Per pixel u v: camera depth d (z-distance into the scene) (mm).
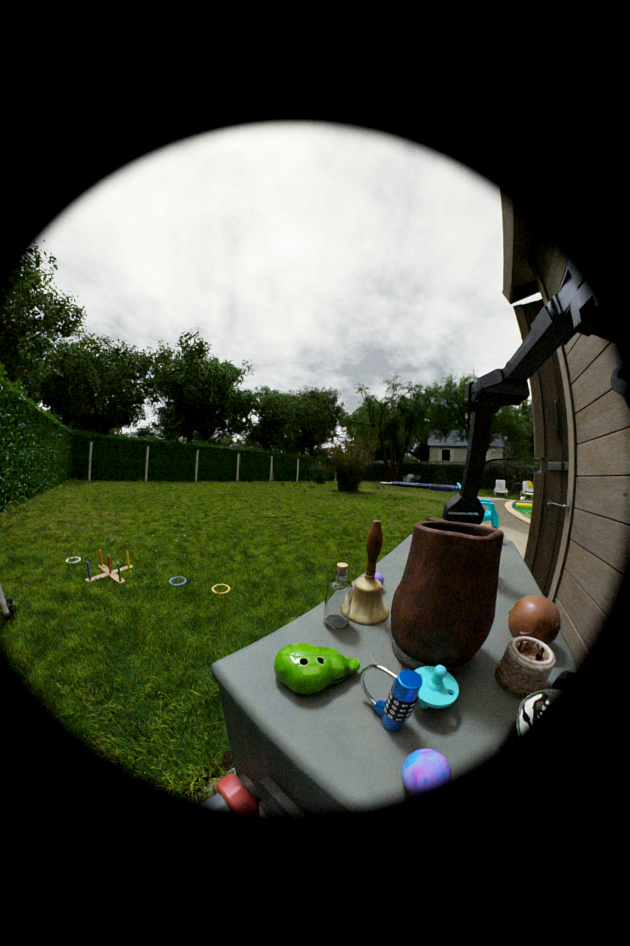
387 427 19076
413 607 192
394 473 17043
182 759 343
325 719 134
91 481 7048
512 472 12985
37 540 1497
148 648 779
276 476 15982
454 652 152
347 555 2374
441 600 170
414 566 211
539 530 685
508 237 422
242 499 6135
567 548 470
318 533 3206
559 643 145
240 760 174
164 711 494
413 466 19717
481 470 393
